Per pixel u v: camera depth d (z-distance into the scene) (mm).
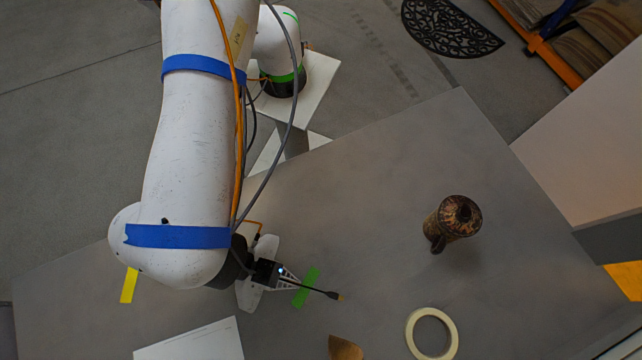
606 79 948
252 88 1005
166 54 372
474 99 1909
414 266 691
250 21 404
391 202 746
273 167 369
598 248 670
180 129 349
